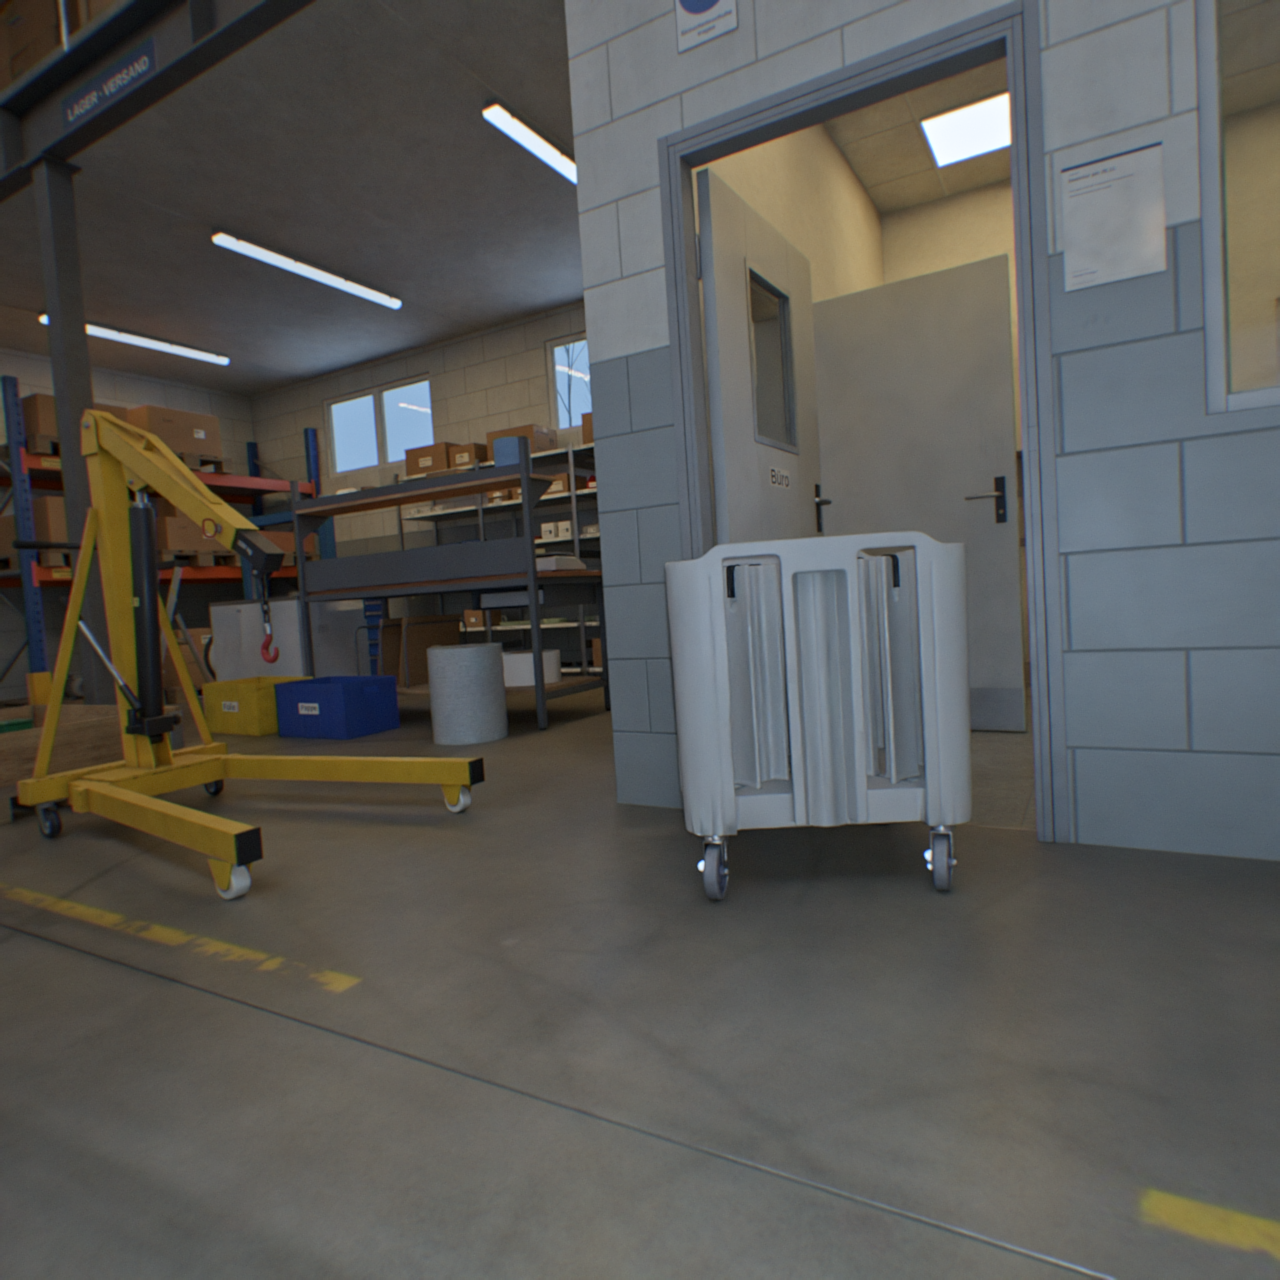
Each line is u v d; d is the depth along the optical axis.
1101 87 1.941
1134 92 1.909
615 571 2.726
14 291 6.072
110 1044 1.387
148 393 8.336
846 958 1.531
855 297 3.783
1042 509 2.060
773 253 3.040
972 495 3.521
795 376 3.193
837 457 3.885
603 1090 1.169
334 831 2.658
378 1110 1.156
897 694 1.899
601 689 6.269
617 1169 1.006
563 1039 1.312
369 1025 1.396
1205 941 1.507
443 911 1.897
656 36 2.507
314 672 5.437
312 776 2.988
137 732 2.917
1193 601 1.926
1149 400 1.939
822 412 3.907
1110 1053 1.180
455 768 2.766
